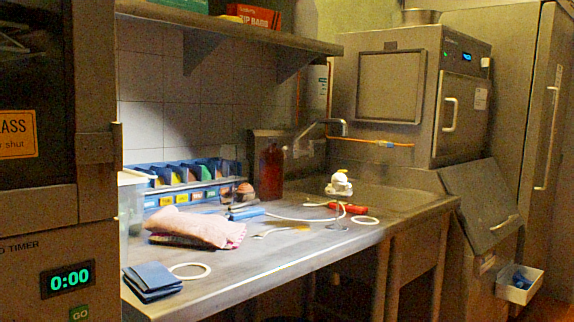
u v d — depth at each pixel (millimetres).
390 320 1359
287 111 1865
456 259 1667
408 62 1739
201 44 1361
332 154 2046
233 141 1652
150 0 1083
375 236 1135
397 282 1342
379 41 1831
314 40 1515
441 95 1681
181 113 1459
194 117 1501
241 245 972
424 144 1735
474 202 1761
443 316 1722
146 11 1027
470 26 2238
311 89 1855
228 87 1599
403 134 1793
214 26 1182
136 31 1301
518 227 2123
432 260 1573
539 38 2045
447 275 1697
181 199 1285
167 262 854
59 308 497
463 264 1650
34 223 461
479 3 2200
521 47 2089
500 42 2149
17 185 446
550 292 2839
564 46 2257
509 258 2063
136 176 1038
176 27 1355
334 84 2004
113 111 511
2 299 451
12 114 436
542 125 2100
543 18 2020
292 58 1715
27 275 467
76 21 467
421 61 1691
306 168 1932
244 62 1643
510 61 2126
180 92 1445
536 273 2071
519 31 2089
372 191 1807
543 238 2518
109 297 543
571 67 2492
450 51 1742
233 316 1776
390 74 1797
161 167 1298
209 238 927
